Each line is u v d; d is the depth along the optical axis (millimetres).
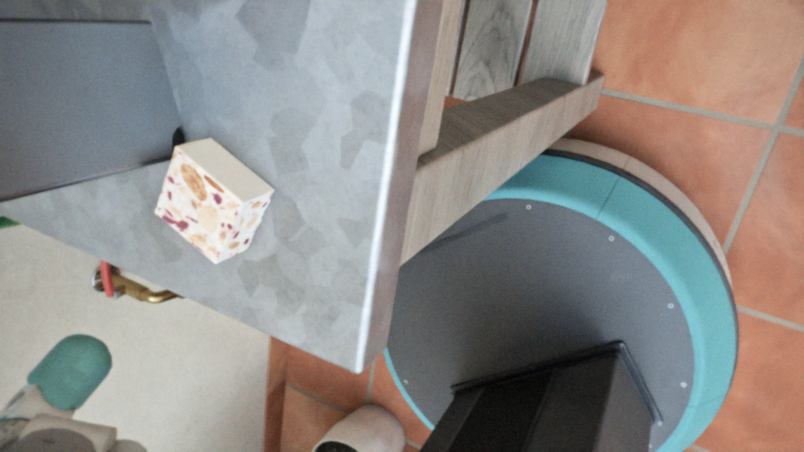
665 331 801
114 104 237
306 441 1596
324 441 1310
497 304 904
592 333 849
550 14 777
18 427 137
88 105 227
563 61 788
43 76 212
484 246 883
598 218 794
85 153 224
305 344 276
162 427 1145
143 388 1060
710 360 802
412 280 960
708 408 843
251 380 1403
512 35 807
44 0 282
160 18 254
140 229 304
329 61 223
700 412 834
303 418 1572
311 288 264
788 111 878
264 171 255
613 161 874
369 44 214
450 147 368
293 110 238
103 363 201
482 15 816
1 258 740
